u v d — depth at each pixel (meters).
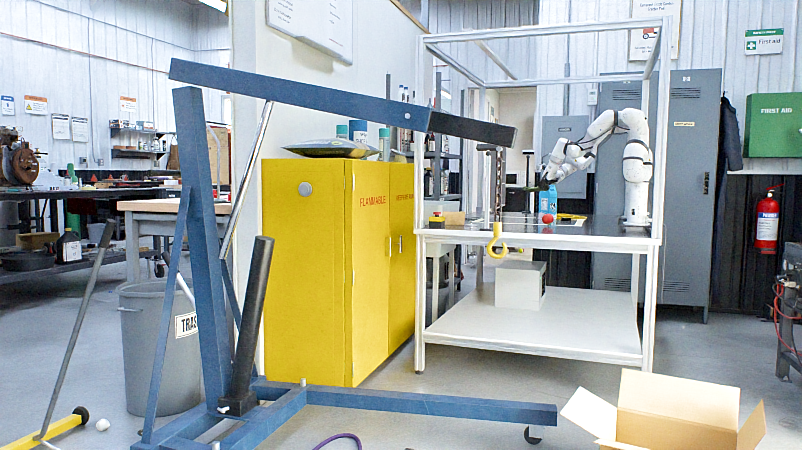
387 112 1.818
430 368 3.080
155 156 10.235
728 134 3.963
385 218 2.955
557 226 3.087
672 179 4.007
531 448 2.186
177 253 2.007
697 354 3.358
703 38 4.284
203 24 10.998
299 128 2.985
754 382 2.905
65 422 2.253
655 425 2.072
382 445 2.201
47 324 3.885
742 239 4.322
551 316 3.298
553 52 4.619
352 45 3.589
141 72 9.829
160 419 2.411
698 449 2.004
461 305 3.556
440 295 3.889
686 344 3.557
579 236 2.636
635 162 2.821
